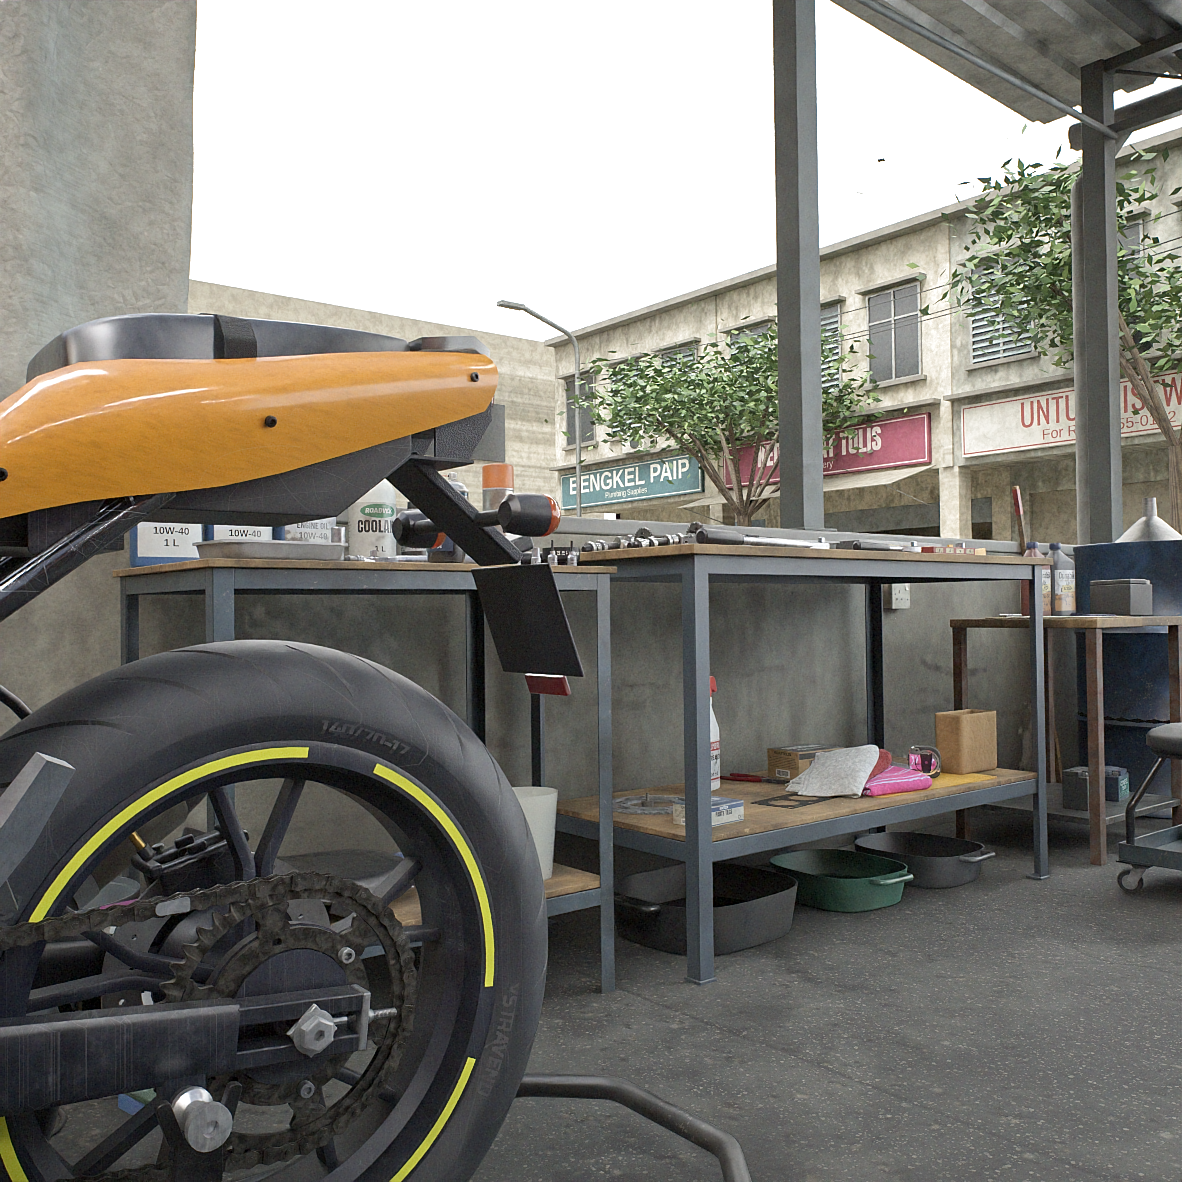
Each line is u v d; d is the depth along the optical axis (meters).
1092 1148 1.385
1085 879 2.745
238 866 0.996
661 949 2.200
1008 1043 1.721
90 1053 0.793
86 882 1.081
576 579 1.950
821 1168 1.344
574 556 1.988
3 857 0.710
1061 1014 1.840
